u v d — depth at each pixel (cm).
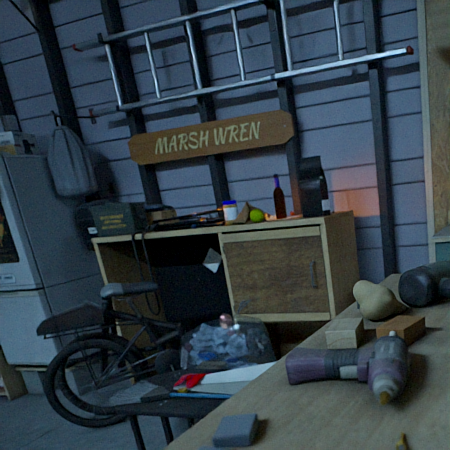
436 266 101.2
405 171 279.4
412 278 97.3
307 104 283.8
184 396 227.9
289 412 59.4
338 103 278.2
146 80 309.8
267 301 274.3
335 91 276.5
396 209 288.4
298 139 291.0
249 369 242.7
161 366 289.3
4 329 333.2
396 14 255.3
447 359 70.4
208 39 288.8
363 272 308.3
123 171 337.9
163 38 297.0
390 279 130.8
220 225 276.5
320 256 255.0
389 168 281.3
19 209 300.6
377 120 265.4
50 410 324.5
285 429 55.3
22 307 320.4
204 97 292.5
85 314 263.9
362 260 305.7
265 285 271.2
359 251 304.3
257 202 314.5
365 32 252.7
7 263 311.1
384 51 261.7
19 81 339.3
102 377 277.9
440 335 81.2
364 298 93.5
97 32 309.0
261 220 263.3
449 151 259.5
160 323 294.4
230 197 319.3
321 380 68.1
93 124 332.6
